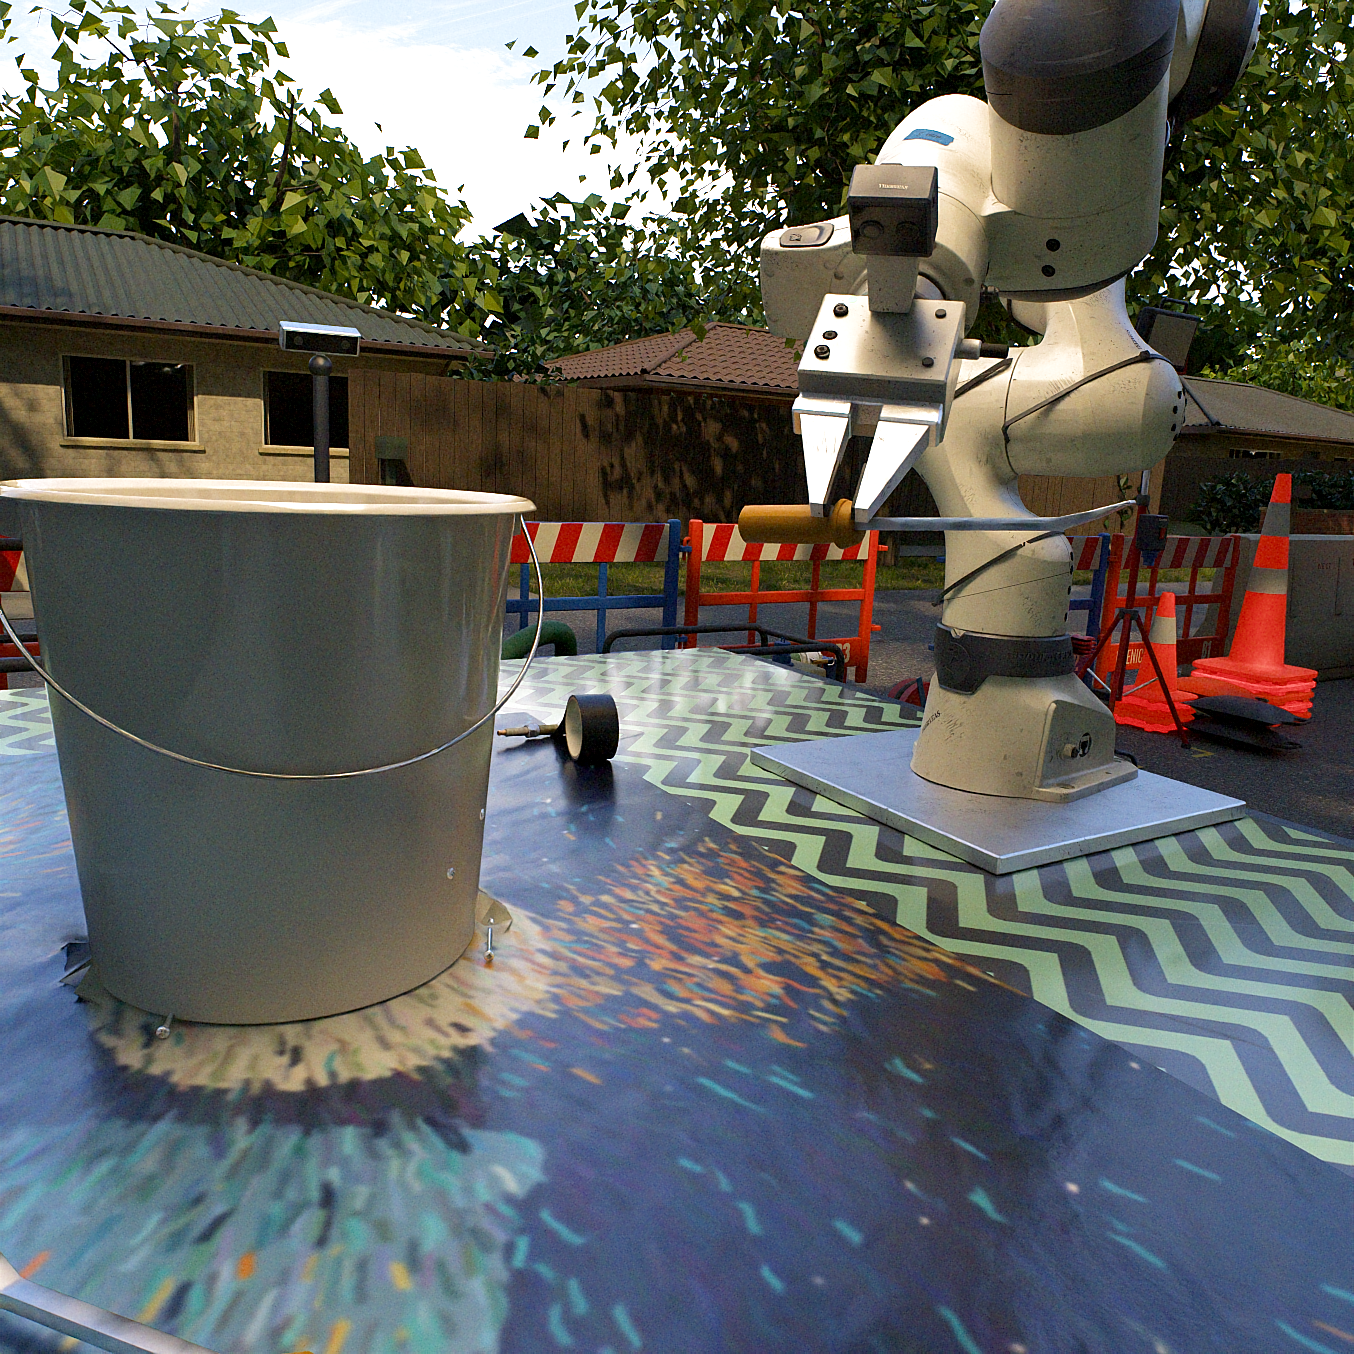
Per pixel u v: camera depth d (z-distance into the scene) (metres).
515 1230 0.403
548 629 2.631
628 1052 0.529
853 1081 0.513
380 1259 0.385
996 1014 0.583
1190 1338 0.366
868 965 0.634
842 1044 0.545
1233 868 0.826
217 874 0.509
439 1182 0.428
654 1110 0.483
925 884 0.765
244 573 0.472
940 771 0.958
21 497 0.470
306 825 0.512
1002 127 0.589
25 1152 0.432
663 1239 0.402
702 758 1.062
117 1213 0.401
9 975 0.566
